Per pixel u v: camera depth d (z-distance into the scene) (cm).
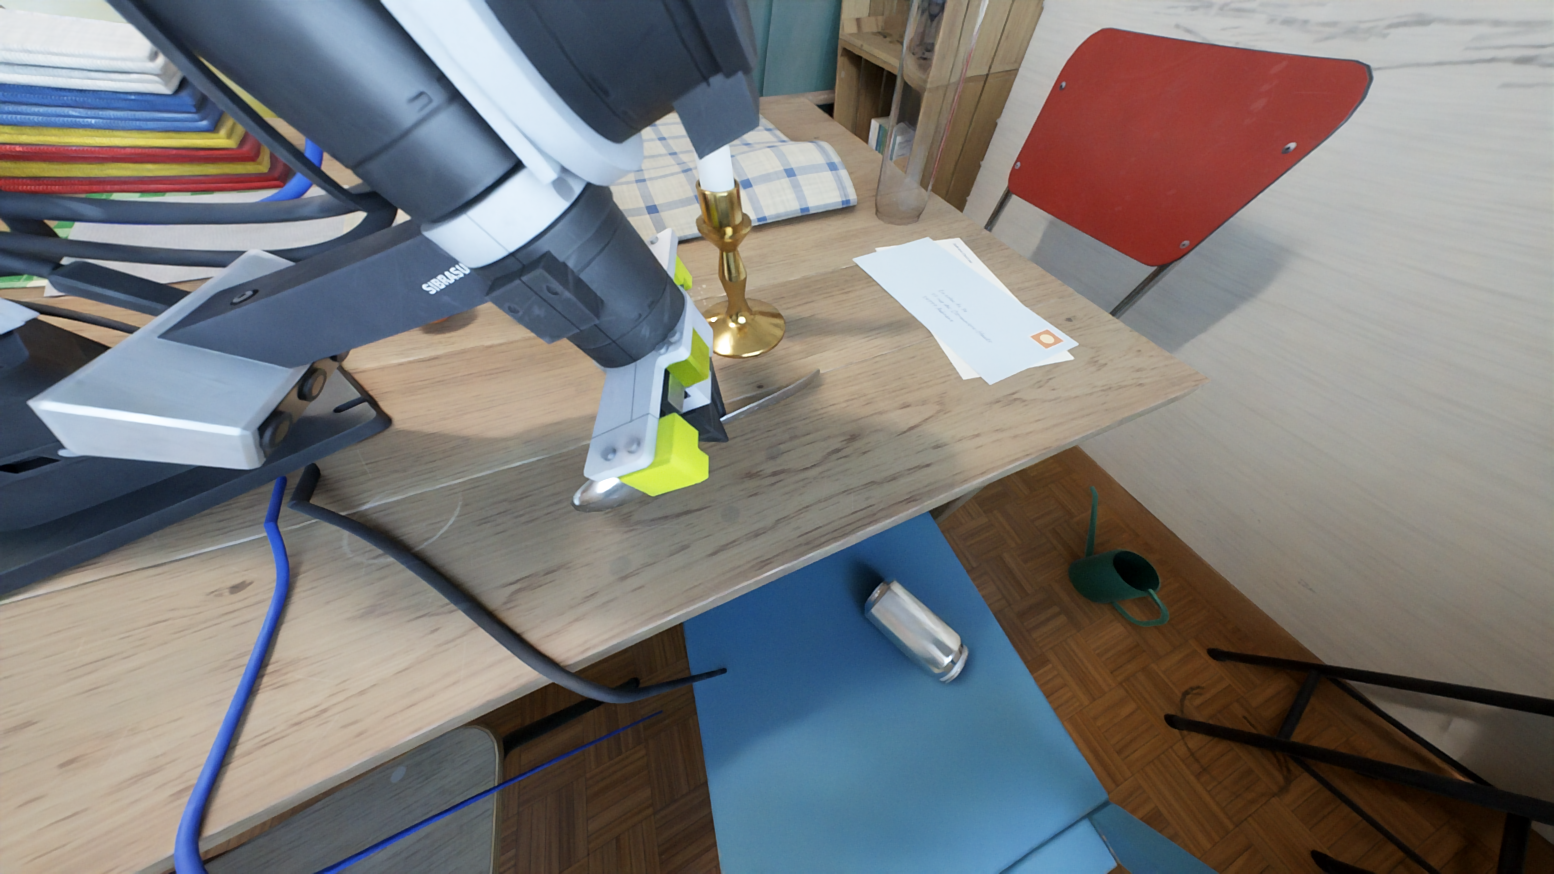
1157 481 92.7
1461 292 54.4
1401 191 55.5
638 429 12.4
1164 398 27.3
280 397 12.6
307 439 22.2
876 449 24.1
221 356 12.2
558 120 7.9
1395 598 68.1
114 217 12.5
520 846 65.5
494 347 28.6
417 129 8.3
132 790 15.0
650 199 39.0
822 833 35.1
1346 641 75.1
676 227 37.6
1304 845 69.4
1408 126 54.1
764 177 40.4
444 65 7.4
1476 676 65.2
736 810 35.8
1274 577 80.1
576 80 7.7
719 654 43.0
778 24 148.4
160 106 35.3
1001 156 101.3
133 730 15.9
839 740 38.8
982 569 93.8
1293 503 73.6
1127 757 74.1
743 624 44.8
